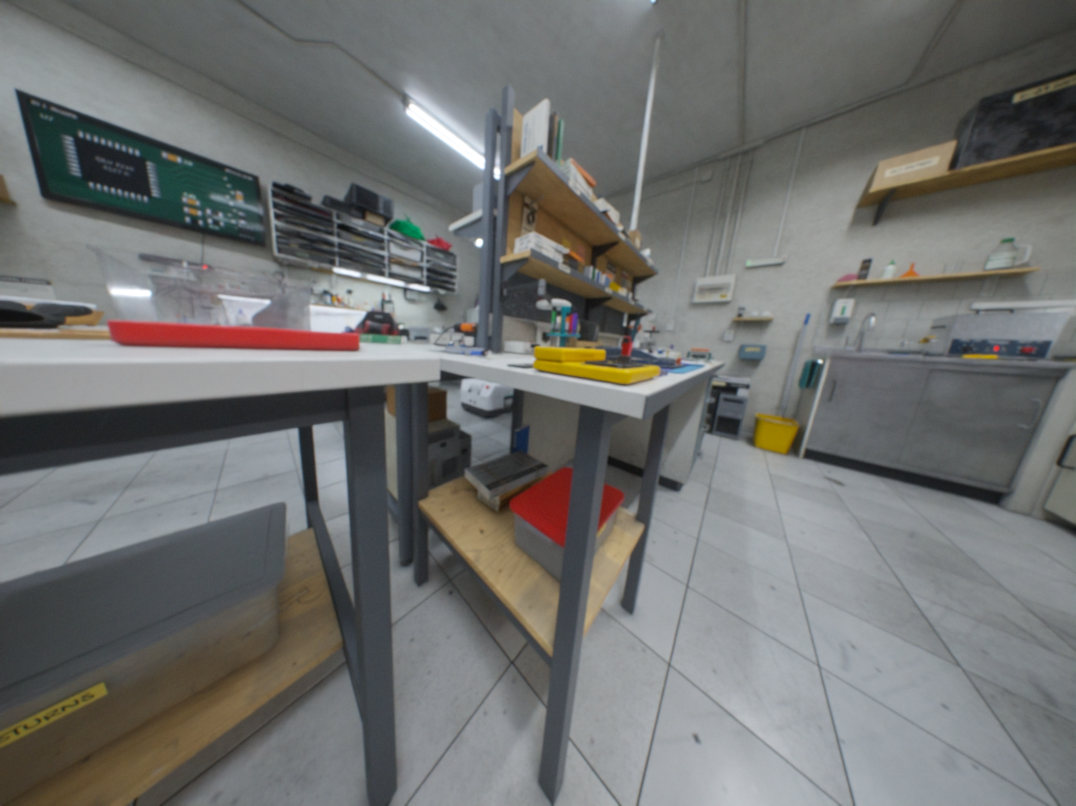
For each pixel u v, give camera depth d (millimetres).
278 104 2303
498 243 850
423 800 429
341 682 567
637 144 2500
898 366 1665
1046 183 1554
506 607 482
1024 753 525
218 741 476
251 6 1608
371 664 353
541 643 418
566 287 1159
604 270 1488
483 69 1896
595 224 1097
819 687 610
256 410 228
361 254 2805
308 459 866
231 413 217
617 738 510
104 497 1098
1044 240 1571
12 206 1633
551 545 513
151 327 209
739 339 2610
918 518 1316
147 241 2010
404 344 1144
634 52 1727
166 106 1976
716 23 1549
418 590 782
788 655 672
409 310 3649
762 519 1229
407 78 1997
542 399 1156
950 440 1572
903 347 1942
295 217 2383
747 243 2509
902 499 1494
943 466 1596
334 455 1594
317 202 2722
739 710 562
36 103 1616
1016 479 1432
